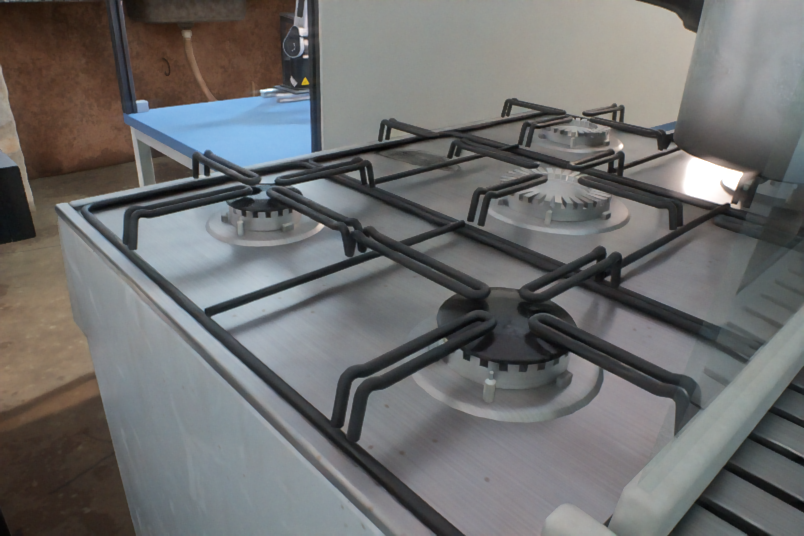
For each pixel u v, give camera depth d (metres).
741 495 0.215
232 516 0.378
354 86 0.911
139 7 2.931
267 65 3.876
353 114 0.929
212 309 0.354
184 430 0.403
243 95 3.839
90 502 1.293
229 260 0.439
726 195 0.617
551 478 0.260
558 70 1.248
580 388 0.311
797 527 0.203
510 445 0.277
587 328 0.372
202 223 0.500
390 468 0.262
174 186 0.562
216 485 0.384
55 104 3.120
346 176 0.607
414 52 0.967
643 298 0.398
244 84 3.819
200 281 0.409
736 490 0.217
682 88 1.674
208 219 0.507
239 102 1.724
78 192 3.013
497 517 0.240
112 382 0.536
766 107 0.530
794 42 0.500
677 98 1.674
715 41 0.560
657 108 1.613
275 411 0.285
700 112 0.587
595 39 1.298
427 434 0.282
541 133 0.784
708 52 0.571
